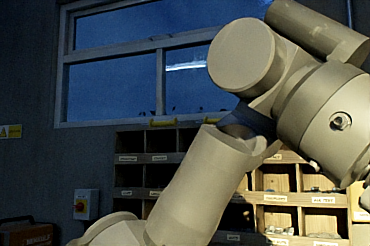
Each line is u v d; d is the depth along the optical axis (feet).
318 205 3.713
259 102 0.954
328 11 4.588
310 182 4.341
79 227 5.746
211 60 0.966
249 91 0.910
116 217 1.229
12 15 7.165
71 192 5.914
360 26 4.400
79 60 6.462
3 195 6.561
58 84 6.575
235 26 0.932
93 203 5.507
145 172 4.669
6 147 6.702
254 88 0.898
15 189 6.454
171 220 1.083
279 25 1.025
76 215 5.488
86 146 5.921
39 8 6.858
